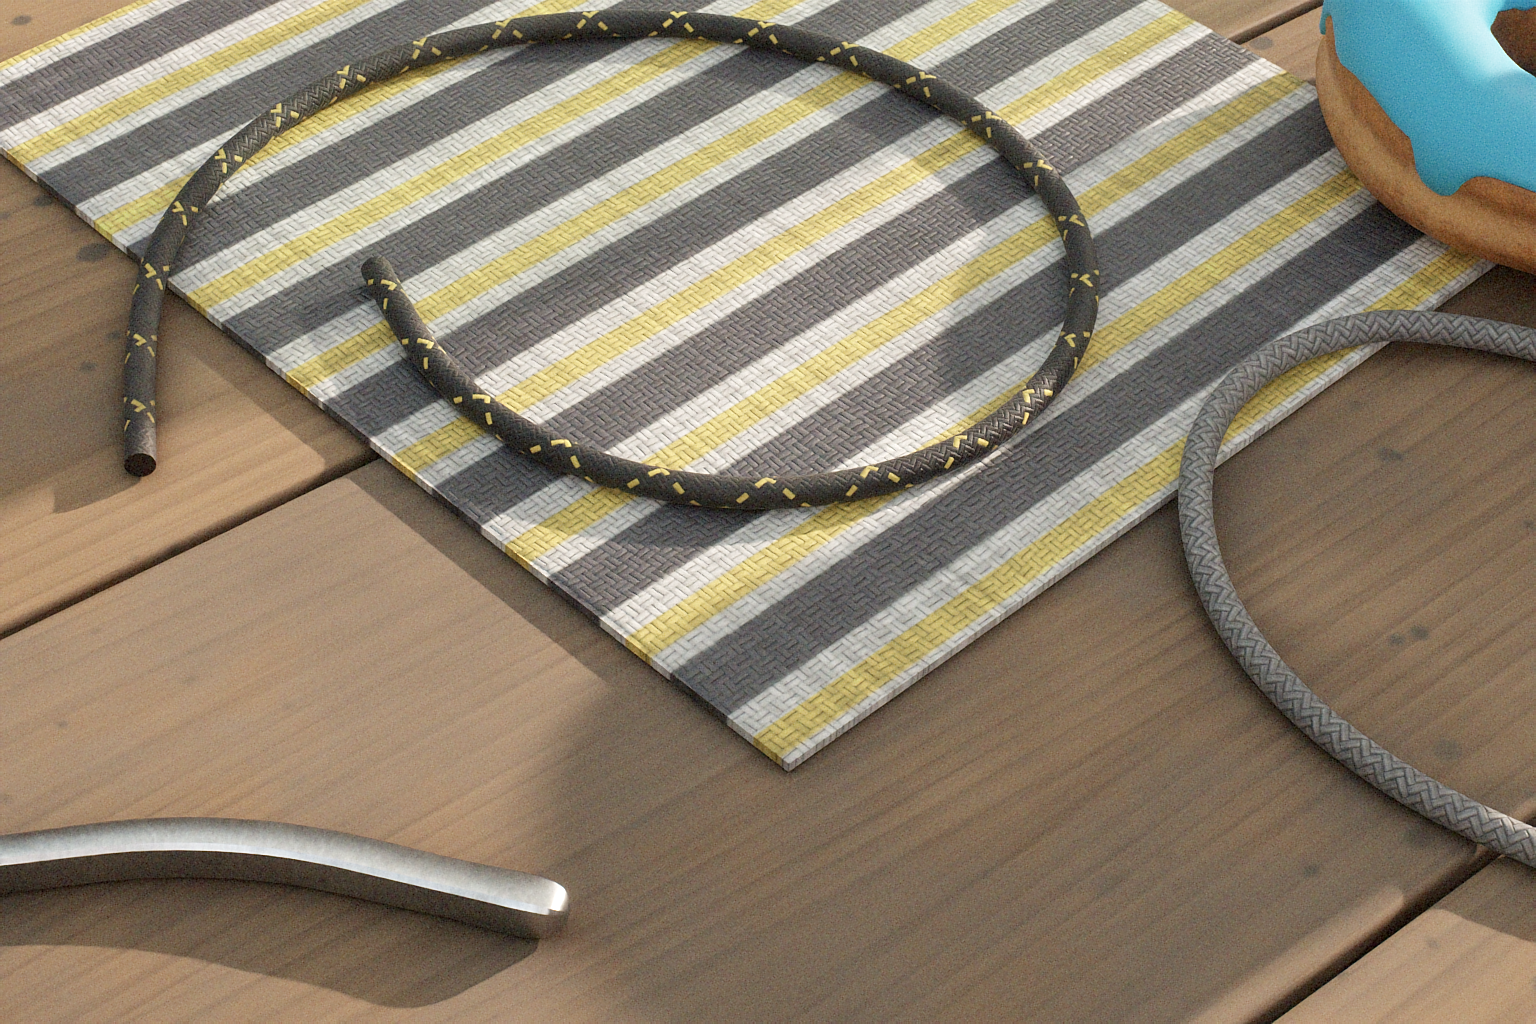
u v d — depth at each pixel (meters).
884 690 0.461
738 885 0.433
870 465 0.492
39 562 0.474
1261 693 0.468
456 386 0.502
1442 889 0.443
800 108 0.576
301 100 0.561
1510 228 0.533
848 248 0.544
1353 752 0.453
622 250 0.540
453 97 0.572
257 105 0.567
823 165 0.562
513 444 0.495
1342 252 0.551
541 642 0.468
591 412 0.506
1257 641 0.469
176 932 0.420
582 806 0.443
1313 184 0.566
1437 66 0.537
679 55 0.587
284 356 0.512
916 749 0.455
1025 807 0.447
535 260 0.536
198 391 0.508
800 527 0.487
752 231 0.546
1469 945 0.431
